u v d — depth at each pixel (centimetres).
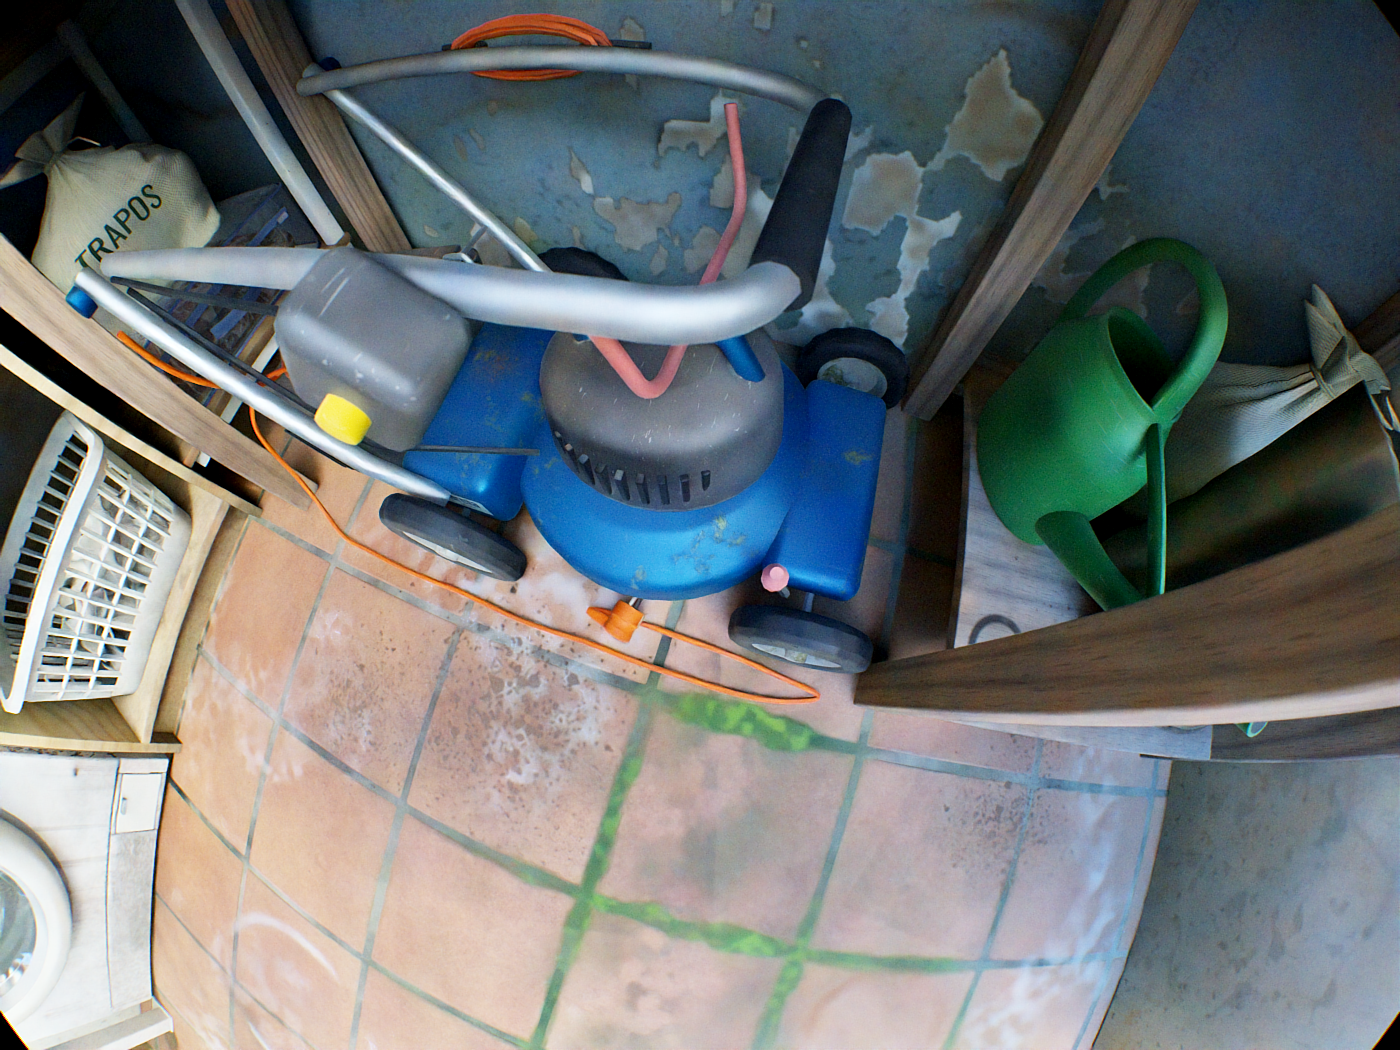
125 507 34.7
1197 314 33.8
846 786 46.7
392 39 30.4
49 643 29.5
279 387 30.6
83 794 24.4
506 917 40.6
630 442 35.6
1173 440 33.7
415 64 24.8
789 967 38.6
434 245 65.3
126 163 22.4
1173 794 40.9
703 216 51.2
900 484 60.0
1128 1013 26.7
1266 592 8.2
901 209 41.9
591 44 24.9
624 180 48.5
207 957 30.7
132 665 37.7
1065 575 41.8
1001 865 41.7
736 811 46.0
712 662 52.0
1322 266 18.2
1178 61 14.6
